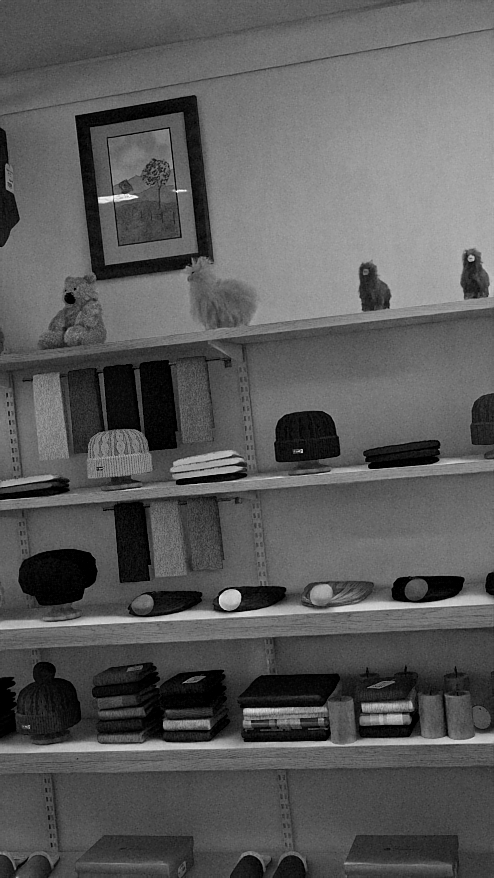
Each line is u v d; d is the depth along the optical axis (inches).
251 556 149.60
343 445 146.01
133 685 140.72
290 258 146.80
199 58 147.53
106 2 129.54
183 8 133.69
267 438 148.46
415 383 143.43
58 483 142.81
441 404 142.73
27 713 143.03
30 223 155.58
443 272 142.05
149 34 141.39
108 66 149.61
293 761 132.95
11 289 156.65
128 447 138.56
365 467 137.07
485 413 127.21
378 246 143.93
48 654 157.34
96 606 153.02
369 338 144.66
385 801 146.41
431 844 138.00
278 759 133.39
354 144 144.20
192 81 148.85
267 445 148.49
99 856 144.54
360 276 135.42
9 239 156.44
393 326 142.54
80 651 156.14
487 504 141.79
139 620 138.48
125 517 147.59
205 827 152.61
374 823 146.87
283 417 134.53
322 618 131.44
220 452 135.94
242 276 148.47
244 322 136.55
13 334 156.83
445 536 143.23
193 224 149.34
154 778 154.15
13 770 141.94
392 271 143.61
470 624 127.28
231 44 145.47
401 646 145.13
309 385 146.81
